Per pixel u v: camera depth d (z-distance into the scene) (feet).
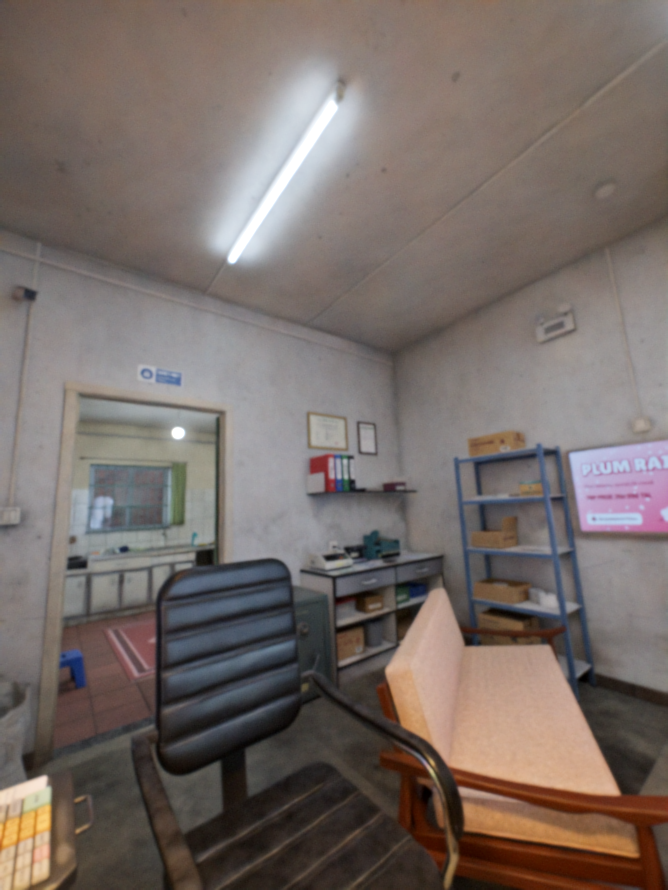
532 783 3.458
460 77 4.879
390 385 13.312
